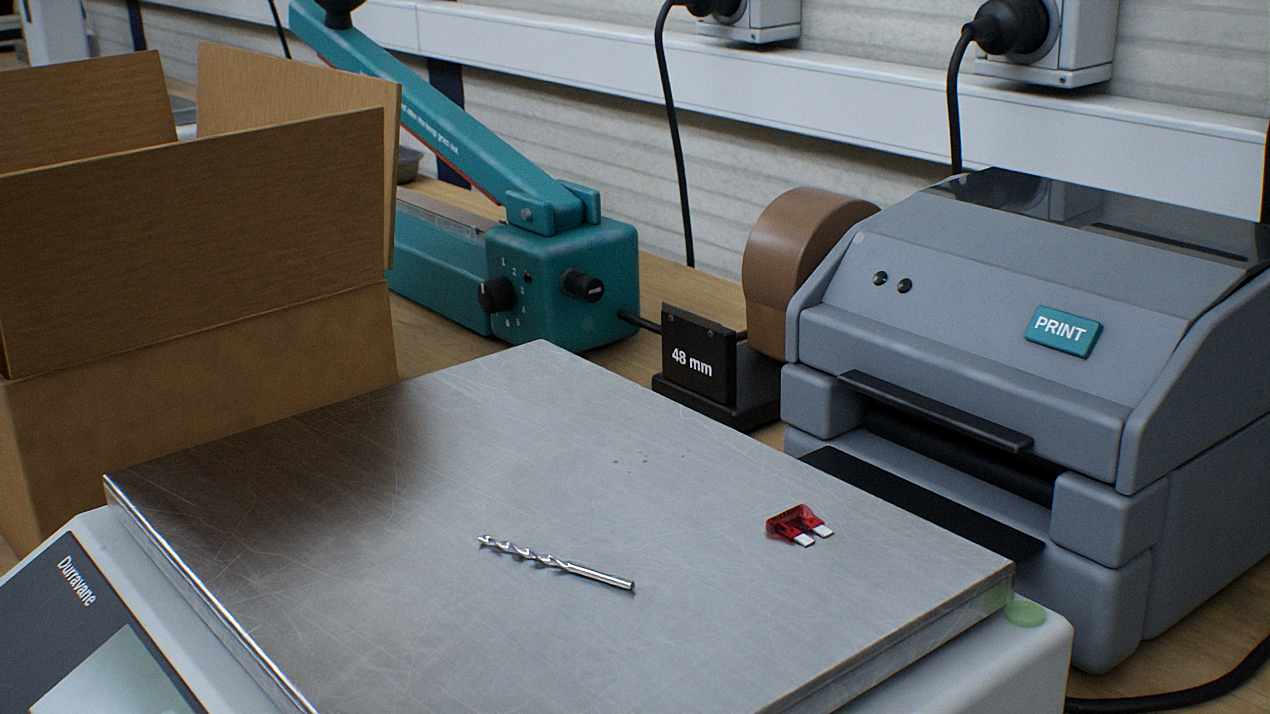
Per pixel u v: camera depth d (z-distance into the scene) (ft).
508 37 4.157
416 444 1.714
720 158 3.689
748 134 3.564
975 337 1.793
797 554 1.420
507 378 1.915
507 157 2.926
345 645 1.285
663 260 3.506
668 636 1.283
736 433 1.713
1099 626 1.657
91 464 1.938
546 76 4.044
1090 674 1.734
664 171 3.907
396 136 2.135
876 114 3.002
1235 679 1.680
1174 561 1.719
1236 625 1.825
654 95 3.640
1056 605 1.701
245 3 5.813
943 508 1.786
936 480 1.863
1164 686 1.702
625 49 3.689
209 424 2.053
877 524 1.476
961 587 1.346
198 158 1.846
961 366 1.749
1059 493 1.648
